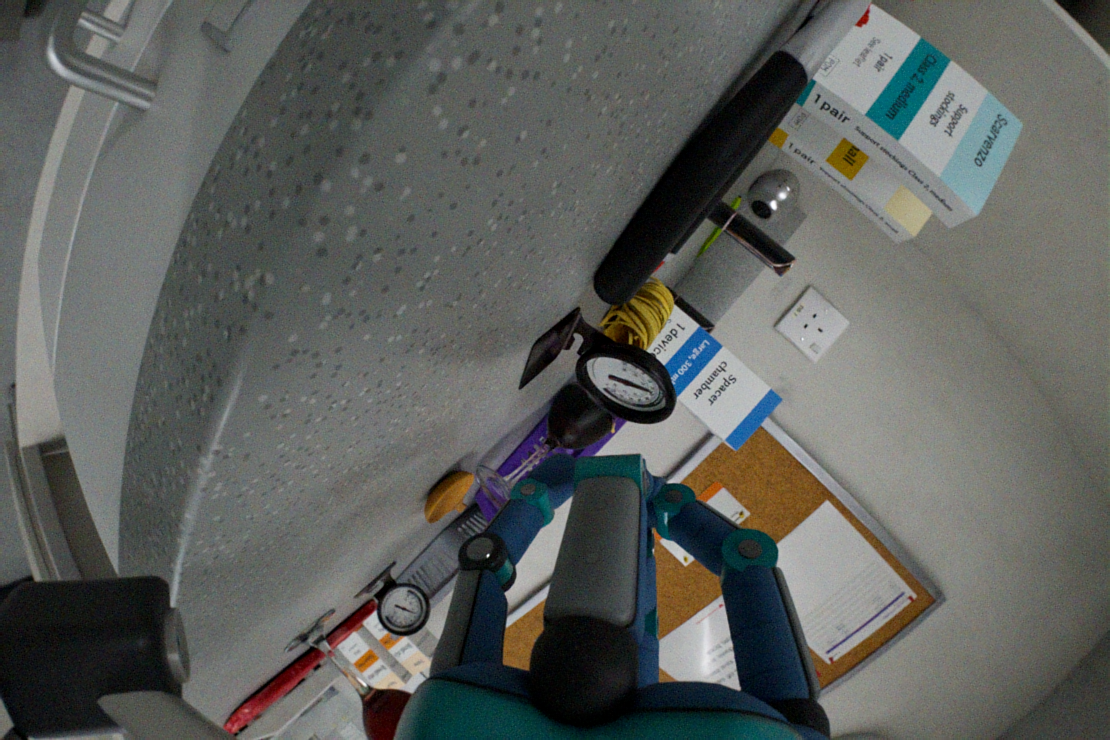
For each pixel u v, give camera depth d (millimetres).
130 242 70
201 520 63
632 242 148
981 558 435
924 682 458
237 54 54
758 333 556
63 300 102
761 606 69
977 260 370
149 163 67
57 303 108
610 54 61
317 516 114
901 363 487
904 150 159
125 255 71
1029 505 404
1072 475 368
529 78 53
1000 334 418
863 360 507
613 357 183
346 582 241
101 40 235
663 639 606
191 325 53
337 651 873
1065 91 129
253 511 78
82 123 105
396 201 53
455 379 128
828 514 520
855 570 505
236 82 54
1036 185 218
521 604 694
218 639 112
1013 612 401
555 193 88
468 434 205
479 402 174
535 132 65
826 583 520
